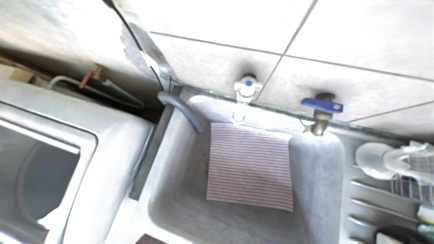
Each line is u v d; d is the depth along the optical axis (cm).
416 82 18.9
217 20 18.8
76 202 30.7
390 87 21.1
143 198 37.5
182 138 46.5
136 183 42.0
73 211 30.7
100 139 33.1
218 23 19.2
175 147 43.7
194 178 55.1
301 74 24.1
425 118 25.5
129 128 36.5
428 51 14.9
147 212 36.5
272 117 42.4
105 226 37.6
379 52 16.5
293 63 22.2
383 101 24.5
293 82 26.9
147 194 37.7
